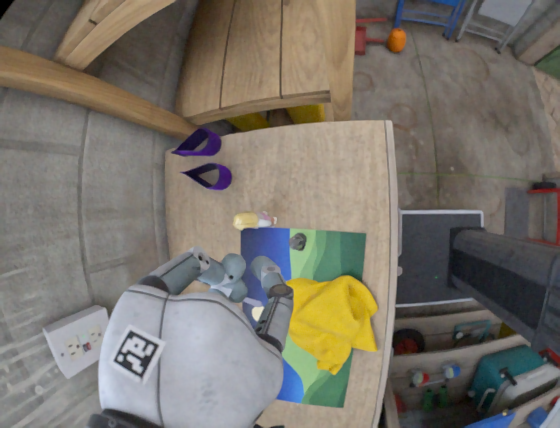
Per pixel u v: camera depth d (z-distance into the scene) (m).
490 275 0.639
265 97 0.417
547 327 0.330
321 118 0.705
